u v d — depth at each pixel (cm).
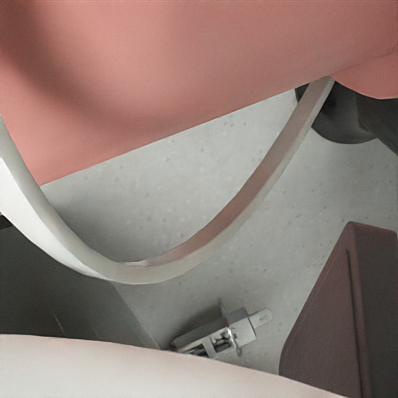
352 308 8.7
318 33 16.6
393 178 41.5
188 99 16.8
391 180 41.5
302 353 9.8
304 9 15.8
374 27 17.3
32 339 6.1
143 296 38.5
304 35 16.5
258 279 40.7
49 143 16.2
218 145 36.9
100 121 16.2
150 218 37.0
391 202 42.1
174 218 37.5
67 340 6.2
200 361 6.2
